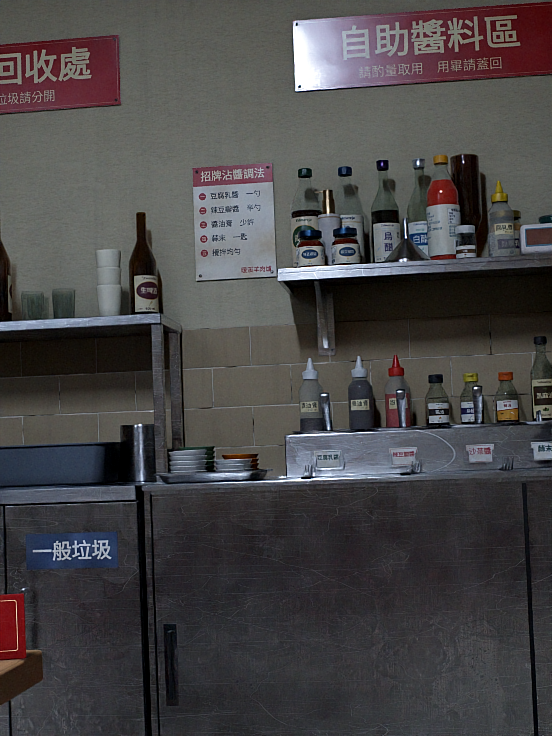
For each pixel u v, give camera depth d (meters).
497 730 2.510
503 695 2.513
